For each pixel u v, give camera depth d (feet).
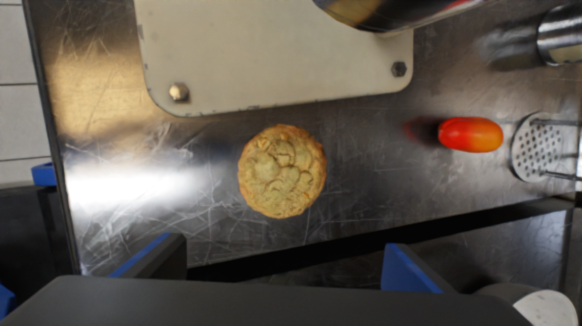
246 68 0.886
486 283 1.398
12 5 3.011
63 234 2.875
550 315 1.342
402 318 0.187
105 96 0.837
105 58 0.824
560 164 1.426
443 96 1.172
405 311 0.193
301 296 0.203
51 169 2.756
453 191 1.257
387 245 0.416
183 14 0.816
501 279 1.424
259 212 1.020
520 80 1.276
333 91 0.977
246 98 0.898
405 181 1.178
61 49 0.791
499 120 1.274
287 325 0.176
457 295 0.212
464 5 0.347
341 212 1.114
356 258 1.163
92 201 0.865
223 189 0.972
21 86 3.124
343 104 1.052
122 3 0.817
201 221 0.966
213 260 0.996
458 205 1.276
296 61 0.926
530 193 1.394
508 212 1.495
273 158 0.947
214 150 0.946
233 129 0.954
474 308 0.199
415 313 0.192
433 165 1.207
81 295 0.194
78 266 0.882
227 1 0.844
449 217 1.477
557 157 1.391
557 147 1.381
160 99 0.830
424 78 1.134
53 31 0.781
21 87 3.125
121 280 0.211
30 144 3.221
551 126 1.350
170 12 0.806
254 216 1.016
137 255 0.338
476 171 1.278
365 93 1.014
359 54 0.984
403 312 0.192
